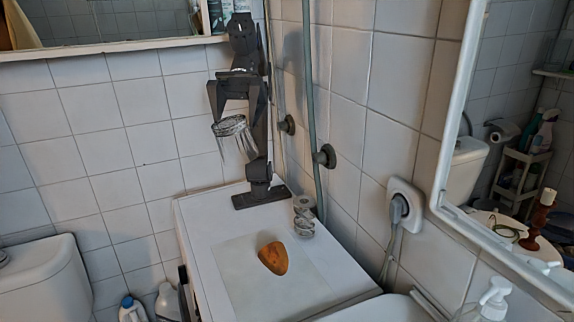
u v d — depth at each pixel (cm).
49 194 107.1
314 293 70.3
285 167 123.8
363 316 60.5
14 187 102.3
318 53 82.0
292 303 68.3
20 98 93.5
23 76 91.6
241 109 120.6
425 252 60.1
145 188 118.9
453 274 54.7
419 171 57.2
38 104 95.7
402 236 65.7
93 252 121.4
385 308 61.8
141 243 127.6
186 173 122.7
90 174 109.5
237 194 105.3
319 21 78.4
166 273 138.0
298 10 87.4
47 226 111.1
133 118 107.4
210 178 127.5
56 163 104.1
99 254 122.6
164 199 123.6
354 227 83.2
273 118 125.1
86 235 117.7
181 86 109.1
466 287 52.7
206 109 115.6
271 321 64.7
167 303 129.9
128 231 123.3
